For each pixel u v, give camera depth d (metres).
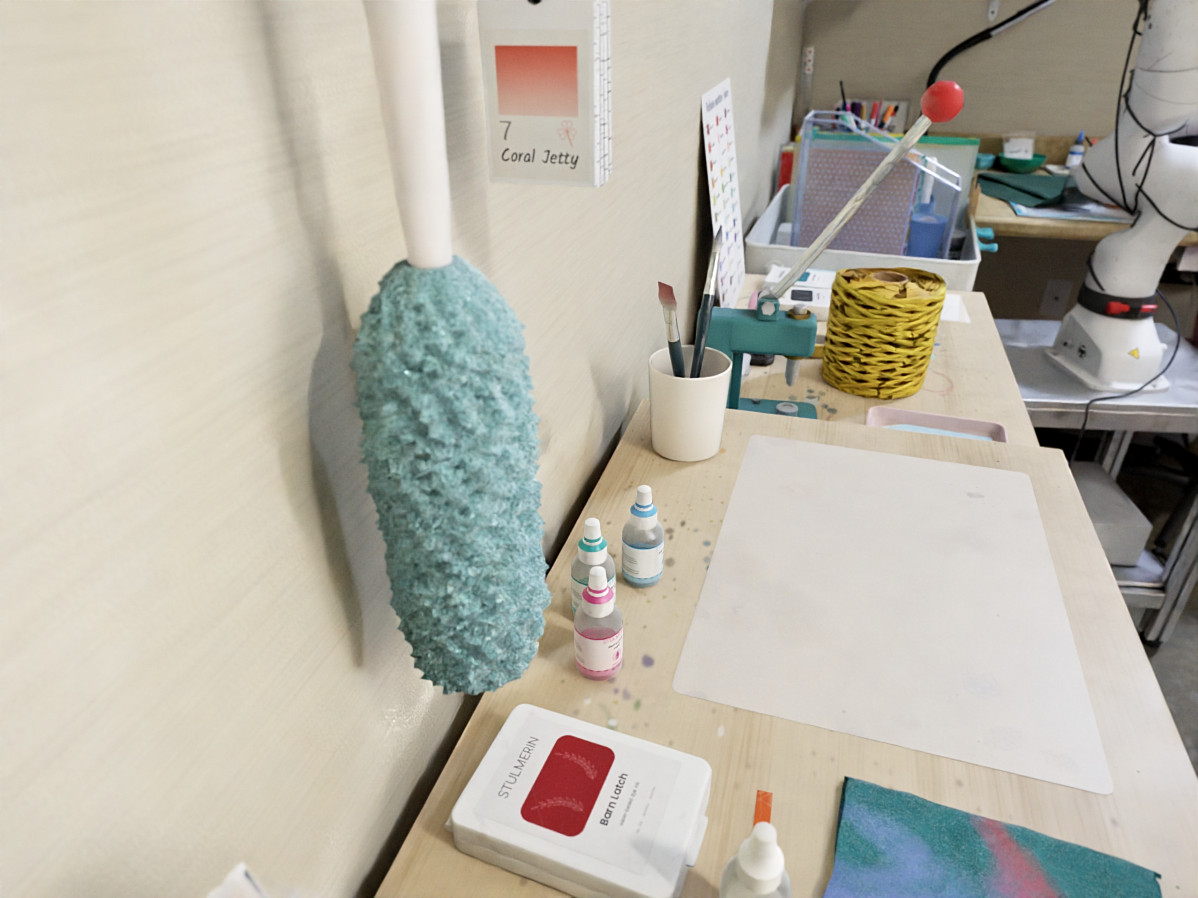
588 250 0.544
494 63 0.299
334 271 0.267
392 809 0.367
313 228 0.253
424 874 0.333
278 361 0.245
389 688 0.347
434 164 0.218
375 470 0.250
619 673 0.429
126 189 0.184
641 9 0.590
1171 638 1.634
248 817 0.262
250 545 0.244
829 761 0.379
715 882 0.329
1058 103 2.161
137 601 0.204
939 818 0.348
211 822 0.244
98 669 0.195
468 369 0.233
